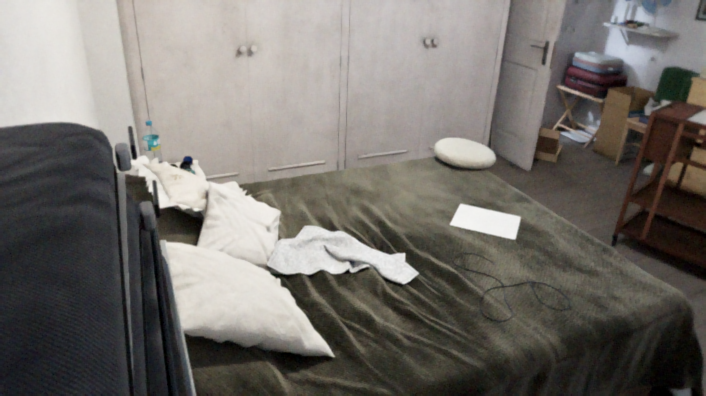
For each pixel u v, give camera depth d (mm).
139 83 2898
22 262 96
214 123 3188
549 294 1732
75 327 80
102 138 163
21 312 83
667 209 2937
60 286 90
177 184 1901
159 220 1812
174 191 1833
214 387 1171
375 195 2384
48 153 145
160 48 2862
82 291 89
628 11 4505
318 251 1862
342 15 3219
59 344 77
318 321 1555
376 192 2412
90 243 104
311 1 3099
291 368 1386
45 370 72
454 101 3879
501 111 4410
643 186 3188
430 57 3621
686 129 2761
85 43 2199
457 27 3603
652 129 2840
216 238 1727
